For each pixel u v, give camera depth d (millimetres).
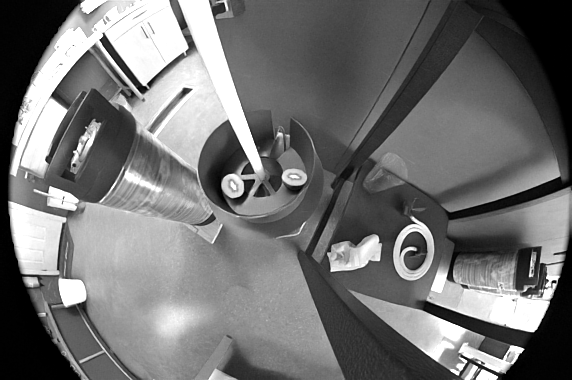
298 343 565
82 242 618
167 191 328
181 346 509
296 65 342
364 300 631
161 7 525
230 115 174
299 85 405
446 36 82
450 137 272
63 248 536
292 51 304
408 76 192
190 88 1036
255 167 328
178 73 1135
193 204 457
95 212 712
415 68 165
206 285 645
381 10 134
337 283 220
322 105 441
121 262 630
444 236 431
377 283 396
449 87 180
